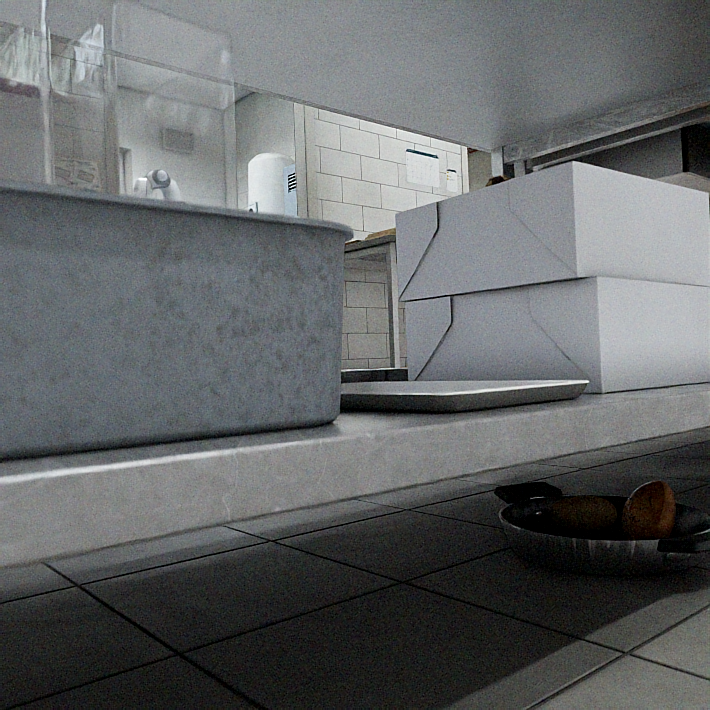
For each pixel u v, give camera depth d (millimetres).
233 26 1180
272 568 949
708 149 1819
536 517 1100
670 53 1353
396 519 1216
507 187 703
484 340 740
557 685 582
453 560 955
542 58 1353
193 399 353
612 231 674
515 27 1222
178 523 298
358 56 1314
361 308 4040
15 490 258
